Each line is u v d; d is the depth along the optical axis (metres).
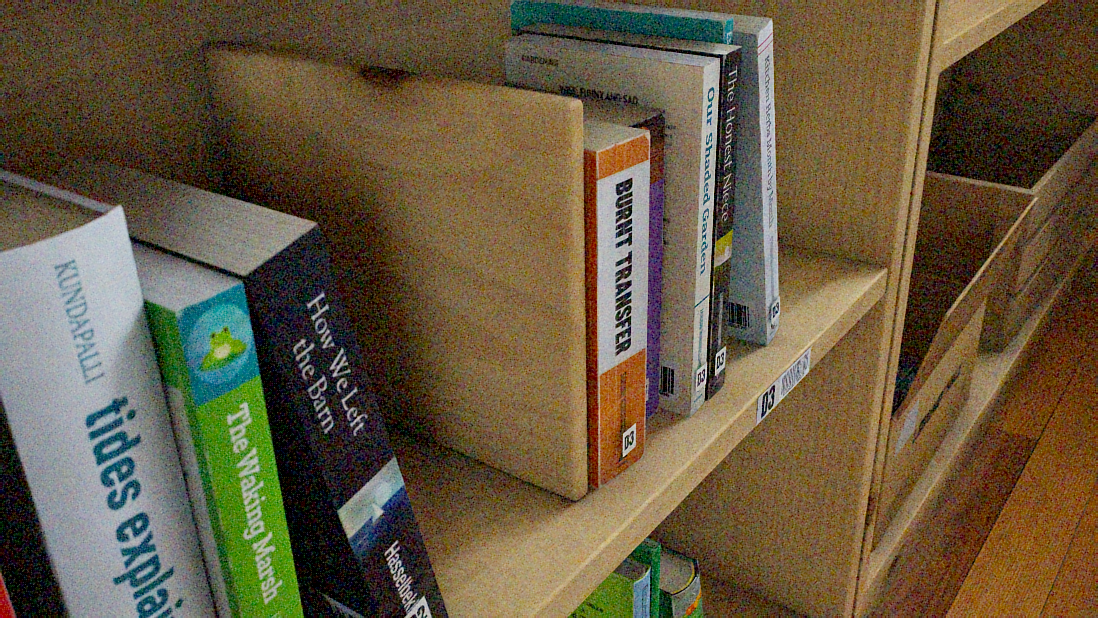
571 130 0.422
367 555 0.369
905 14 0.670
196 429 0.296
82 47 0.492
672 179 0.519
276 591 0.335
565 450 0.495
